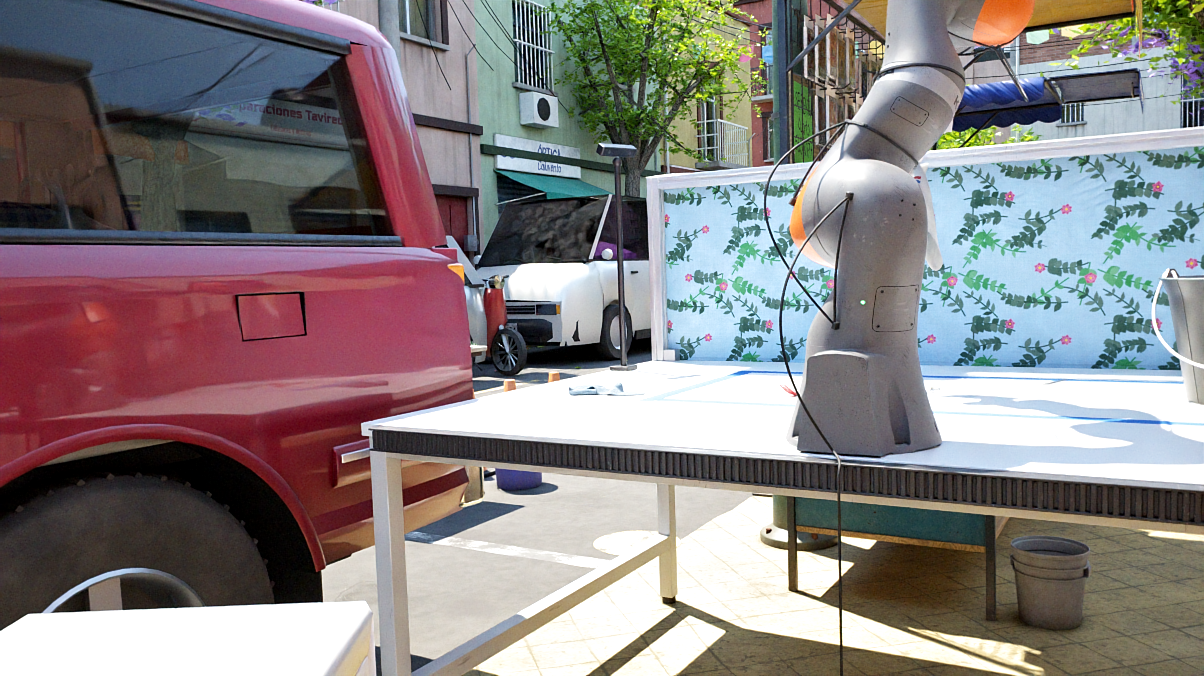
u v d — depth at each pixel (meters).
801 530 3.045
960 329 2.535
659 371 2.657
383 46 2.359
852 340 1.434
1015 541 2.822
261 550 2.075
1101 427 1.567
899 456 1.389
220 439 1.768
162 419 1.670
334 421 2.017
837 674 2.441
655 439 1.596
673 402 2.030
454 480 2.413
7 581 1.472
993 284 2.485
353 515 2.094
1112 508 1.198
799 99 3.331
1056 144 2.347
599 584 2.600
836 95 3.234
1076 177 2.366
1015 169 2.435
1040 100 5.689
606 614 2.924
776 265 2.781
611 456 1.565
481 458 1.704
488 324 9.880
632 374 2.604
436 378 2.304
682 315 2.949
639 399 2.096
